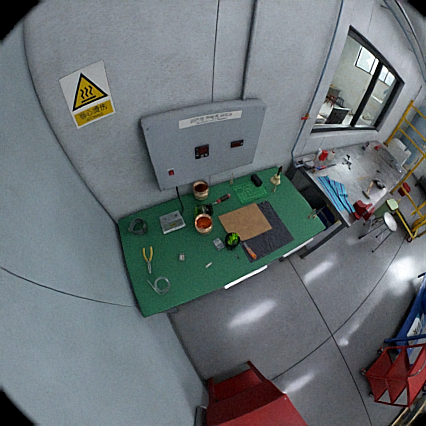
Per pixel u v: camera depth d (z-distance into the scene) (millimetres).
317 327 1417
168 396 466
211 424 416
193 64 513
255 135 894
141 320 771
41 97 274
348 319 1438
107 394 208
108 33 252
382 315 1409
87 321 352
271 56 577
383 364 914
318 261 1817
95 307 437
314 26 427
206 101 692
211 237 1031
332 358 1204
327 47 555
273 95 795
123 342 479
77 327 293
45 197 350
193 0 259
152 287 847
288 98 846
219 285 888
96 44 263
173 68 496
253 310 1519
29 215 259
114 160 710
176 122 633
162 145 694
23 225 227
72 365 184
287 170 1565
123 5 179
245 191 1227
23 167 243
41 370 89
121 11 198
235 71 605
